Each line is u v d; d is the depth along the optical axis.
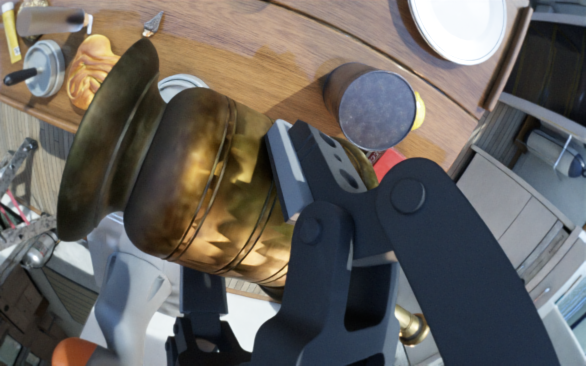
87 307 2.259
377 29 0.349
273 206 0.073
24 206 1.390
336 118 0.327
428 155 0.474
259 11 0.333
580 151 0.789
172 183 0.057
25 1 0.215
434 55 0.367
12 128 1.027
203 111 0.065
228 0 0.320
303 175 0.059
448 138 0.454
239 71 0.383
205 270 0.079
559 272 0.506
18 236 0.904
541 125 1.134
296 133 0.069
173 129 0.060
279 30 0.350
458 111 0.422
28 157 1.159
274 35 0.354
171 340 0.087
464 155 1.288
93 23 0.306
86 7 0.286
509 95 0.791
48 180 1.267
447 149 0.468
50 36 0.296
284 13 0.336
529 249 0.701
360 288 0.051
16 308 1.543
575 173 0.736
